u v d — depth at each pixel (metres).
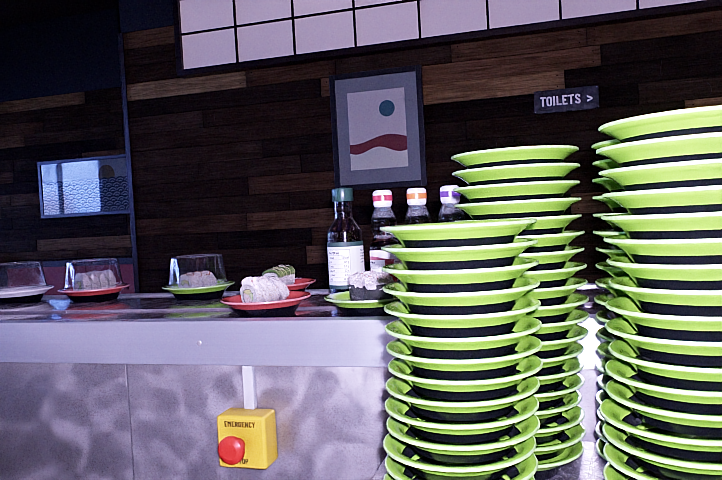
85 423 1.091
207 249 3.688
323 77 3.451
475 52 3.225
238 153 3.611
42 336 1.093
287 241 3.550
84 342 1.070
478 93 3.225
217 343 1.001
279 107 3.527
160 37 3.711
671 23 2.969
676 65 2.975
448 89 3.265
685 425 0.511
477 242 0.565
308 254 3.521
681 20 2.957
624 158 0.534
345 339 0.943
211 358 1.006
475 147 3.243
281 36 3.447
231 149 3.621
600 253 3.105
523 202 0.699
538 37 3.139
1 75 5.500
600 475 0.740
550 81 3.127
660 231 0.510
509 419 0.566
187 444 1.038
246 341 0.987
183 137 3.697
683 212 0.500
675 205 0.499
